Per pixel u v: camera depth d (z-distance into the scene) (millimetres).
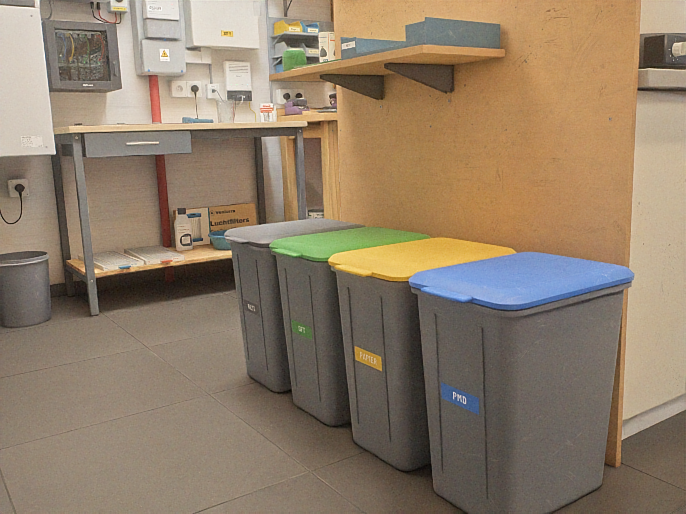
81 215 2952
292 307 1859
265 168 4035
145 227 3667
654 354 1600
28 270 2876
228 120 3860
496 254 1579
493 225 1755
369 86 2030
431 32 1511
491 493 1301
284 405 1967
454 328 1305
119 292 3509
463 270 1377
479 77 1728
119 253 3410
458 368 1317
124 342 2635
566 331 1282
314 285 1734
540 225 1626
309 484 1518
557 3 1505
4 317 2900
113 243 3579
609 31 1408
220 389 2109
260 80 3941
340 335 1756
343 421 1815
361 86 2014
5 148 2743
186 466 1621
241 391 2086
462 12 1748
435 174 1916
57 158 3310
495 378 1234
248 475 1568
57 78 3070
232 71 3790
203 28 3590
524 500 1302
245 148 3943
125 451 1710
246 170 3966
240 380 2181
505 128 1678
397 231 1946
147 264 3173
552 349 1267
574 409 1345
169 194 3719
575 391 1335
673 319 1628
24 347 2615
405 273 1426
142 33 3424
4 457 1700
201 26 3582
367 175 2190
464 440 1340
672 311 1621
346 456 1643
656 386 1624
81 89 3190
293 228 2084
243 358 2396
